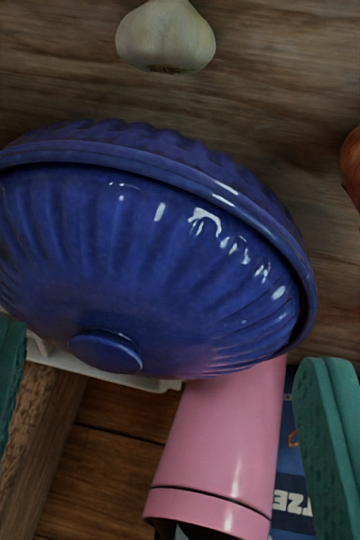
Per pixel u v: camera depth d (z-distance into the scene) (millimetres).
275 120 354
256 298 348
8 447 719
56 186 326
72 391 845
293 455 577
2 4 334
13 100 396
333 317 525
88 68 357
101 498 831
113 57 345
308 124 350
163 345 380
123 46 294
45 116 402
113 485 839
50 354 696
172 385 652
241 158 388
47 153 319
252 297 346
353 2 281
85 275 340
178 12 279
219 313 350
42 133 343
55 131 340
